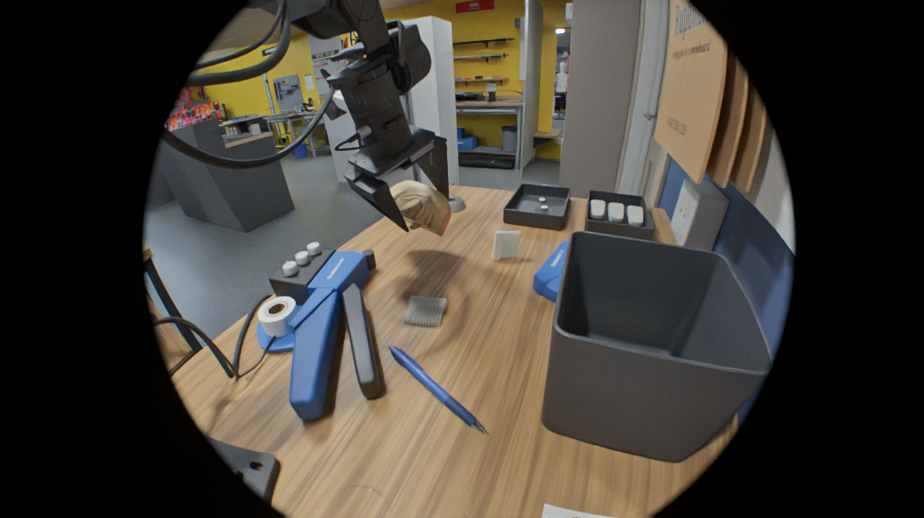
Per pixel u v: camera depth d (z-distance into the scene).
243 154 2.478
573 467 0.206
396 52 0.311
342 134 3.500
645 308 0.279
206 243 2.497
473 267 0.451
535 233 0.541
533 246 0.500
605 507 0.177
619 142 1.485
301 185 3.899
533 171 3.988
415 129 0.385
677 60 0.309
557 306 0.184
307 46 4.995
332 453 0.219
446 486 0.199
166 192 3.765
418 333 0.337
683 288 0.255
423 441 0.230
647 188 1.347
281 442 0.224
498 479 0.202
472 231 0.558
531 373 0.285
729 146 0.211
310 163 5.058
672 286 0.259
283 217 2.935
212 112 6.114
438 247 0.509
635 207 0.568
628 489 0.185
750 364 0.152
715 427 0.156
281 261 2.170
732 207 0.321
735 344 0.178
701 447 0.201
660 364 0.148
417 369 0.283
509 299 0.383
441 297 0.392
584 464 0.207
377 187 0.345
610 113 1.435
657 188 0.663
